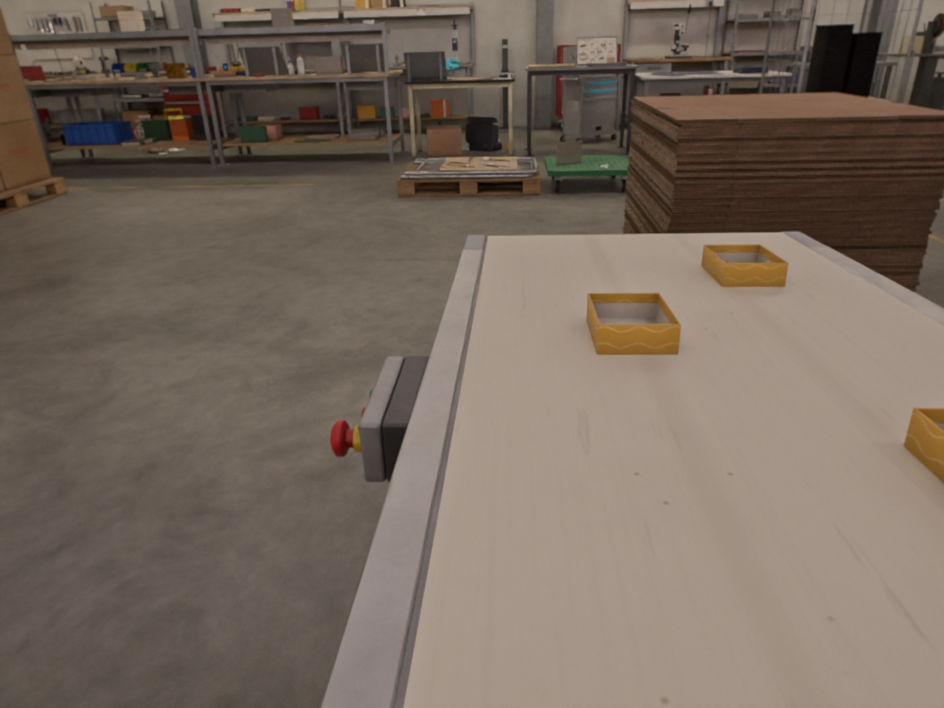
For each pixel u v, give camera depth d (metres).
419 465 0.566
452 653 0.376
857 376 0.704
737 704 0.341
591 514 0.492
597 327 0.767
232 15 9.082
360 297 3.391
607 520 0.485
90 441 2.201
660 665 0.365
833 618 0.393
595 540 0.464
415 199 5.489
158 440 2.196
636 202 3.033
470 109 9.064
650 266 1.132
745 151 2.280
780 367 0.730
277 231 4.651
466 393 0.688
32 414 2.377
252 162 7.491
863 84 4.639
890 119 2.218
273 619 1.496
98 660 1.407
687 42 9.205
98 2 9.402
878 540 0.457
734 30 8.649
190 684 1.348
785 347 0.783
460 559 0.449
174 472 2.027
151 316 3.224
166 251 4.261
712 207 2.376
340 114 9.187
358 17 9.299
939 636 0.379
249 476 1.998
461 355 0.793
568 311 0.923
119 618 1.510
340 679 0.364
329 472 2.006
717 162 2.312
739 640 0.379
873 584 0.418
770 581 0.423
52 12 9.491
